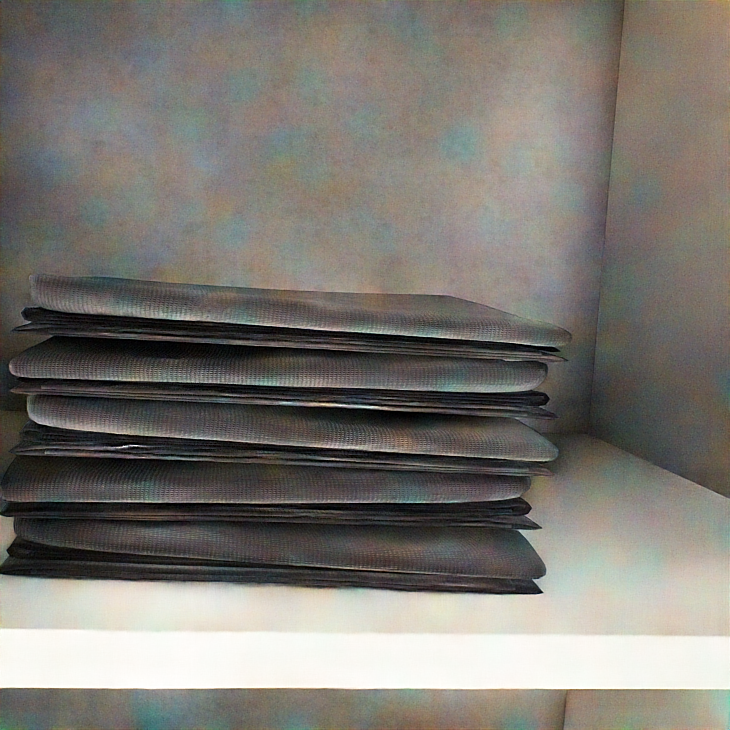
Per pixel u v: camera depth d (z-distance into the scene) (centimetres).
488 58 80.6
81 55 76.3
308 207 79.8
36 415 40.0
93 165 77.3
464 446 41.6
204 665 36.2
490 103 81.0
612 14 81.7
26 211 76.9
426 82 80.1
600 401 82.6
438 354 41.3
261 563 42.5
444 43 80.0
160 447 41.5
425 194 81.0
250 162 78.9
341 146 79.7
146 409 40.7
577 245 83.2
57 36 76.0
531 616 39.8
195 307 39.5
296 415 45.7
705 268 67.3
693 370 68.3
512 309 83.0
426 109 80.4
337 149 79.7
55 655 35.4
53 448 40.6
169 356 45.2
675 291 71.2
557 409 84.4
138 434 41.0
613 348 80.6
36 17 75.6
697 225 68.6
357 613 38.9
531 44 81.0
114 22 76.4
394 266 81.3
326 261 80.5
